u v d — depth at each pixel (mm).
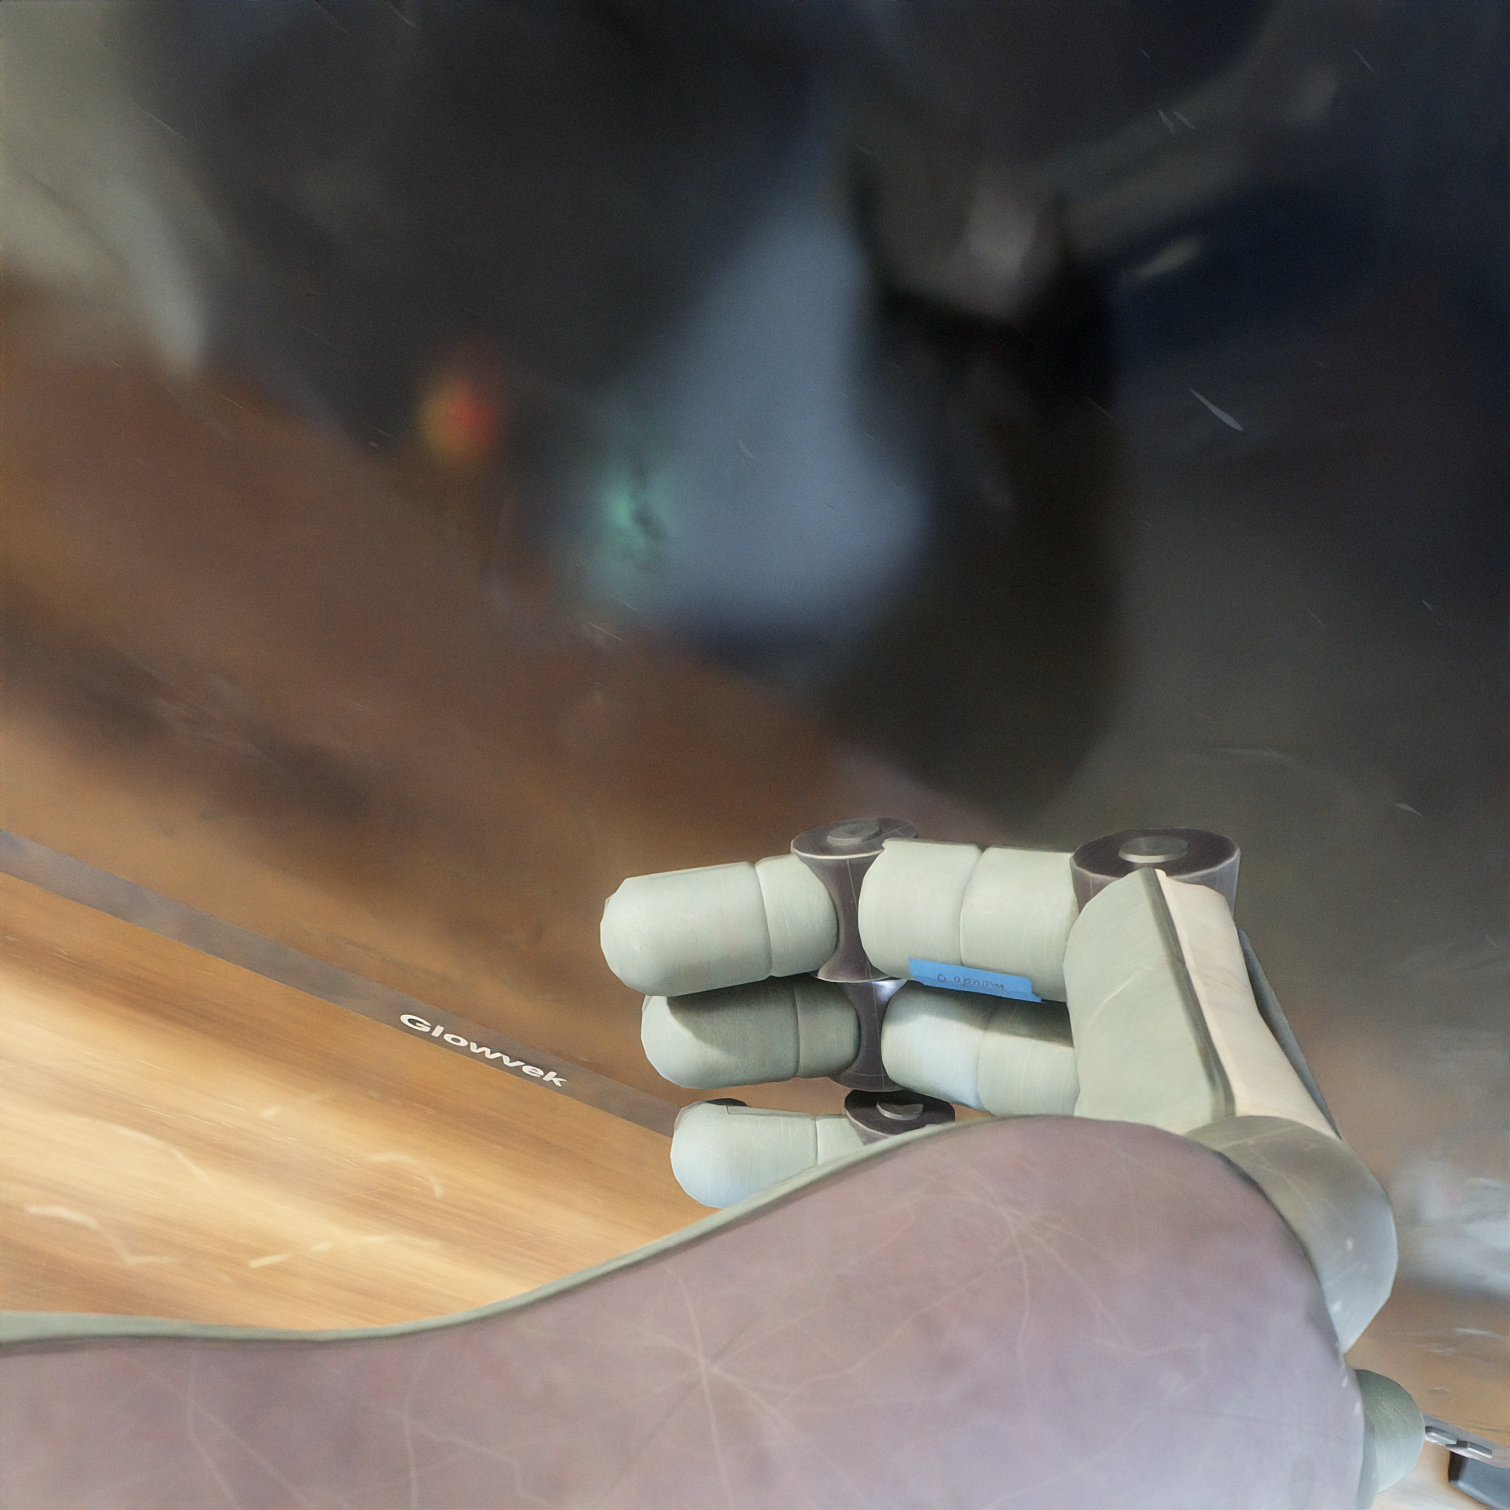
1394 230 102
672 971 132
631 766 198
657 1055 147
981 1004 137
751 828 207
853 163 107
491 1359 53
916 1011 141
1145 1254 59
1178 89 96
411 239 123
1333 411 117
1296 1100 78
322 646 188
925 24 96
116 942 374
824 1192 60
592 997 289
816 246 114
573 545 156
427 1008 322
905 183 107
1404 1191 285
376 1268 401
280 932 296
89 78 115
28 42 113
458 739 202
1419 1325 377
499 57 105
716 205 113
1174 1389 59
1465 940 190
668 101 105
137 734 225
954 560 144
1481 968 196
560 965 276
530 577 163
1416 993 207
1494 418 114
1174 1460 59
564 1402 51
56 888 305
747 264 117
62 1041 365
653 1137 447
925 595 150
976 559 143
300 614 182
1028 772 177
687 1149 150
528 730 196
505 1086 424
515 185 115
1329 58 92
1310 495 126
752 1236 58
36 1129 361
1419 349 110
